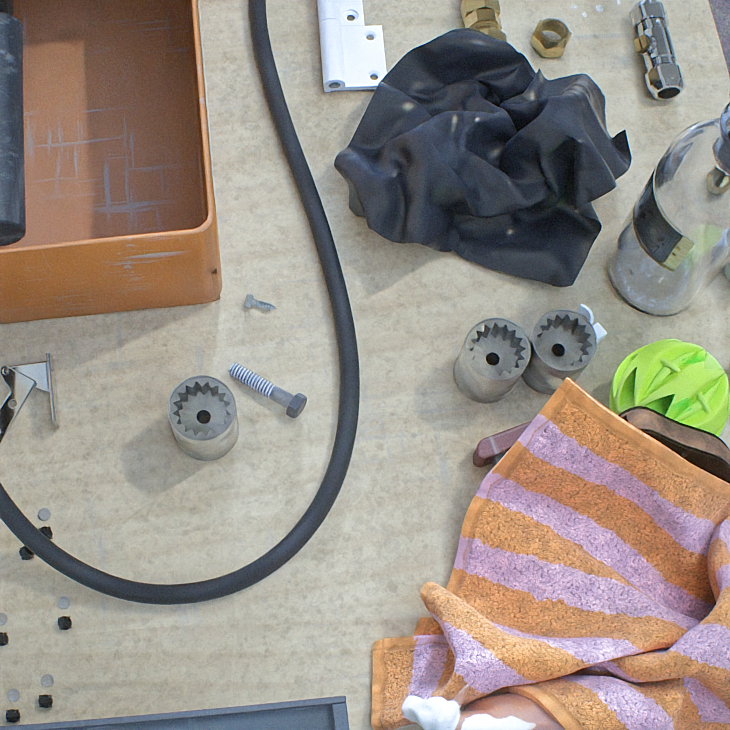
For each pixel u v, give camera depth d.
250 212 0.795
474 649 0.660
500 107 0.793
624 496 0.703
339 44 0.813
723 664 0.637
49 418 0.757
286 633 0.727
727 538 0.696
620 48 0.835
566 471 0.694
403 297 0.783
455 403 0.766
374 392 0.766
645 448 0.671
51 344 0.770
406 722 0.687
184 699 0.716
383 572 0.738
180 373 0.767
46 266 0.689
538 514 0.720
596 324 0.767
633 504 0.705
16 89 0.549
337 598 0.733
